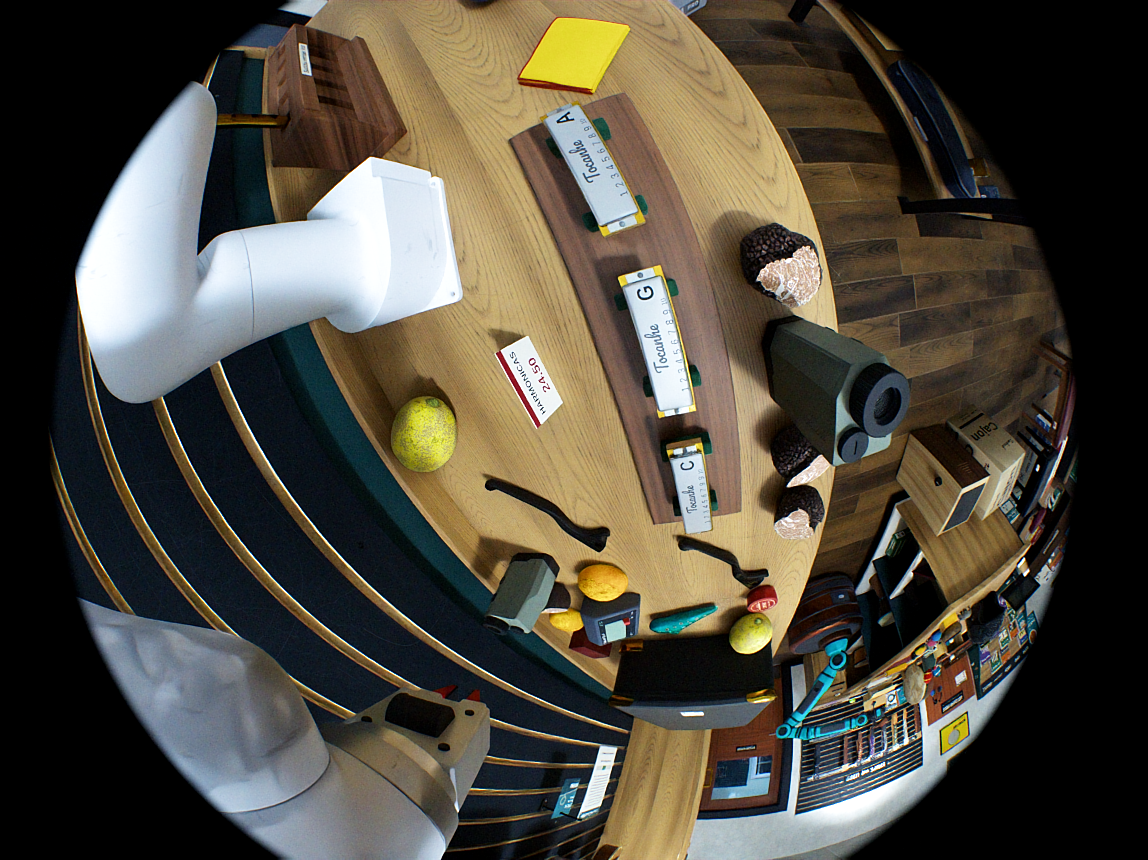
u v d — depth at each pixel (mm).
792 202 125
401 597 288
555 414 278
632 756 644
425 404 265
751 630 328
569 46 82
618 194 128
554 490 330
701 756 538
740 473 242
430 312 255
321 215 146
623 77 102
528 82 113
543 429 291
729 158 124
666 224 160
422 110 137
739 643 335
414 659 265
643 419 243
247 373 174
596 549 352
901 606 683
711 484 257
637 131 124
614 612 379
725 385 207
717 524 294
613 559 371
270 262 87
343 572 243
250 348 176
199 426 120
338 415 291
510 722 342
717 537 304
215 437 136
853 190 429
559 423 282
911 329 571
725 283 178
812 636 1085
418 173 165
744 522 283
